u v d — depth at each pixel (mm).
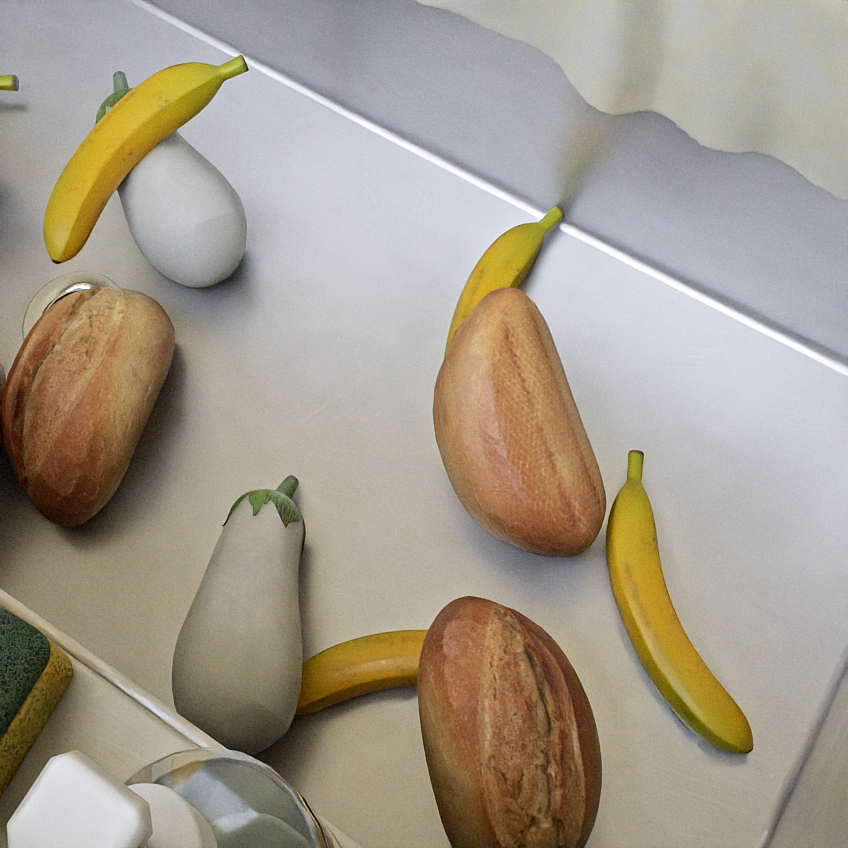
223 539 778
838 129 676
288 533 786
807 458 823
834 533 802
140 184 868
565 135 830
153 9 1012
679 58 714
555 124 828
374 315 891
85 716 467
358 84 927
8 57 1007
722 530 809
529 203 912
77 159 853
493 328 755
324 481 846
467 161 920
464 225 913
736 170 761
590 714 702
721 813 744
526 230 877
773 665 774
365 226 920
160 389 849
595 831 746
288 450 857
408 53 863
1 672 443
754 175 756
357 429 858
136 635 816
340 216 925
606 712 772
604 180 843
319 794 768
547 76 796
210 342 894
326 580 819
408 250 909
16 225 946
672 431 838
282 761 777
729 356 855
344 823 760
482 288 855
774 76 688
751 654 778
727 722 738
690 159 778
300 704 766
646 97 752
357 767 772
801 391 841
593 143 820
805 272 796
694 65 706
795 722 760
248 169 948
